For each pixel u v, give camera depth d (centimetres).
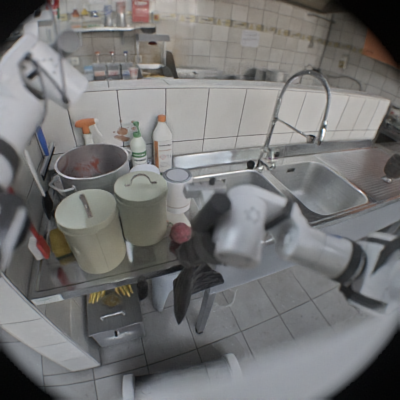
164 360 113.6
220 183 45.9
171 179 74.5
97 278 59.5
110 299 109.6
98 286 57.4
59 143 85.8
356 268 30.2
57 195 85.7
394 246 28.4
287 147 131.3
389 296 27.6
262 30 275.5
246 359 116.2
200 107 97.7
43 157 86.9
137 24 227.3
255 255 27.9
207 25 251.7
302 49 311.5
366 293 29.9
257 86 101.2
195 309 138.5
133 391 87.7
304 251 30.8
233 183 114.5
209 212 30.5
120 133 92.6
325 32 302.3
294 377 5.8
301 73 77.0
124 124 90.8
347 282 34.1
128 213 60.7
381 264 29.2
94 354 101.7
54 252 61.0
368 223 108.9
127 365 109.6
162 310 134.7
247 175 113.8
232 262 31.2
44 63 27.4
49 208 68.2
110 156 84.5
